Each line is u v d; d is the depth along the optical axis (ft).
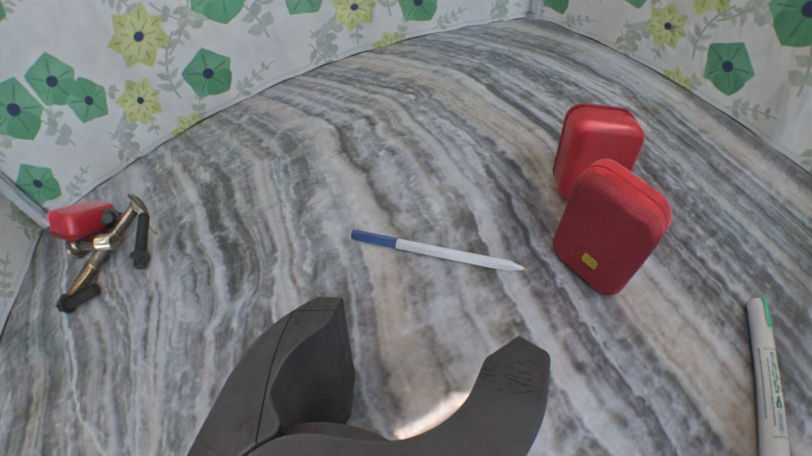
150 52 1.154
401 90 1.416
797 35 0.691
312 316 0.411
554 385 0.595
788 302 0.553
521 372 0.321
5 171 0.948
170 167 1.314
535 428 0.242
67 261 1.001
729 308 0.599
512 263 0.772
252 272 0.865
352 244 0.892
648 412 0.506
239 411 0.242
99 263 0.917
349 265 0.850
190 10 1.127
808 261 0.609
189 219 1.045
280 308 0.785
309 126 1.311
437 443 0.229
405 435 0.570
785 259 0.637
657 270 0.719
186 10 1.117
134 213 1.036
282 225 0.966
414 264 0.832
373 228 0.920
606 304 0.690
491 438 0.232
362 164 1.101
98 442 0.522
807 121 0.790
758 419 0.400
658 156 1.001
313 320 0.401
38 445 0.487
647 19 1.357
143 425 0.569
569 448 0.501
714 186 0.877
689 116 1.173
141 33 1.064
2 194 0.965
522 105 1.255
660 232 0.486
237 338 0.736
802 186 0.812
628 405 0.528
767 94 0.931
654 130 1.106
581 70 1.473
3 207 0.956
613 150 0.715
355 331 0.732
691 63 1.253
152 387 0.641
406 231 0.901
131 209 1.023
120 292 0.858
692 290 0.660
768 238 0.699
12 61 0.731
